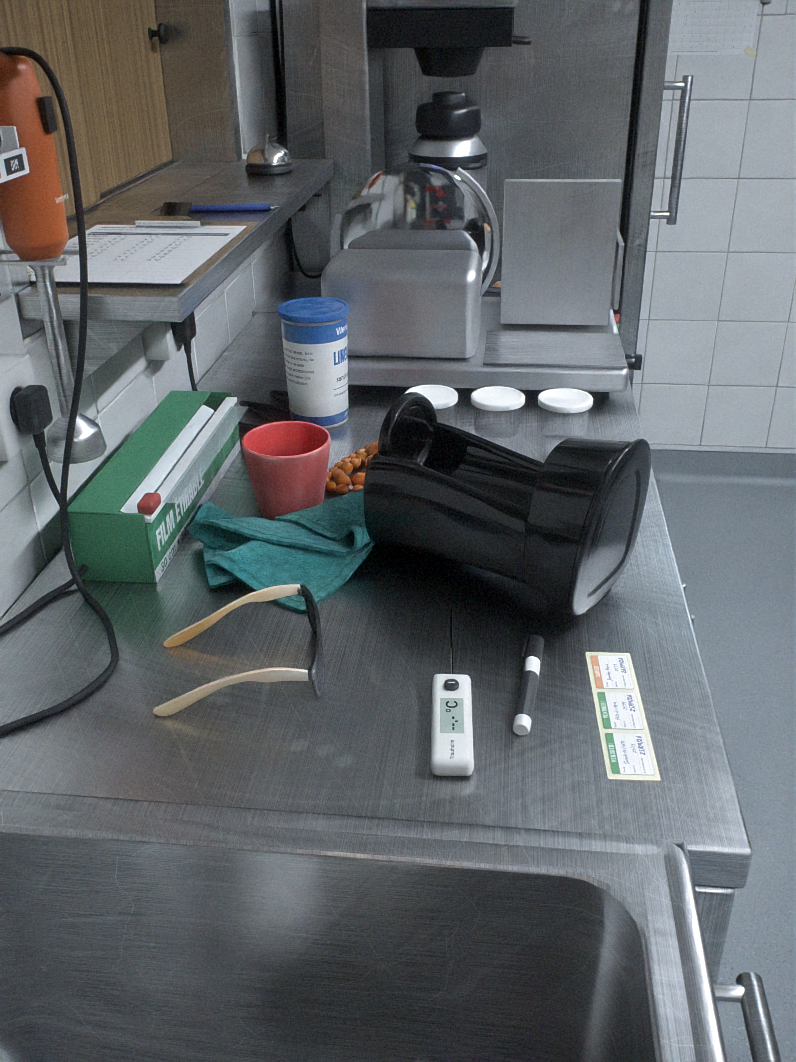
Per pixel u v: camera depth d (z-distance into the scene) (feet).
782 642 7.887
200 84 5.924
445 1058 2.534
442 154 6.206
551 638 3.172
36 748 2.746
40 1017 2.648
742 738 6.889
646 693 2.917
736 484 10.394
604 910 2.203
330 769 2.653
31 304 3.488
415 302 4.827
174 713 2.870
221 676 3.022
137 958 2.501
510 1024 2.449
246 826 2.346
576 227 5.102
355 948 2.393
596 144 6.817
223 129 6.033
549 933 2.296
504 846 2.279
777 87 8.626
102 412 4.213
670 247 9.375
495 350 5.061
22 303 3.490
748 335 9.689
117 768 2.670
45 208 3.075
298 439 4.004
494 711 2.855
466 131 6.200
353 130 6.104
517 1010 2.424
